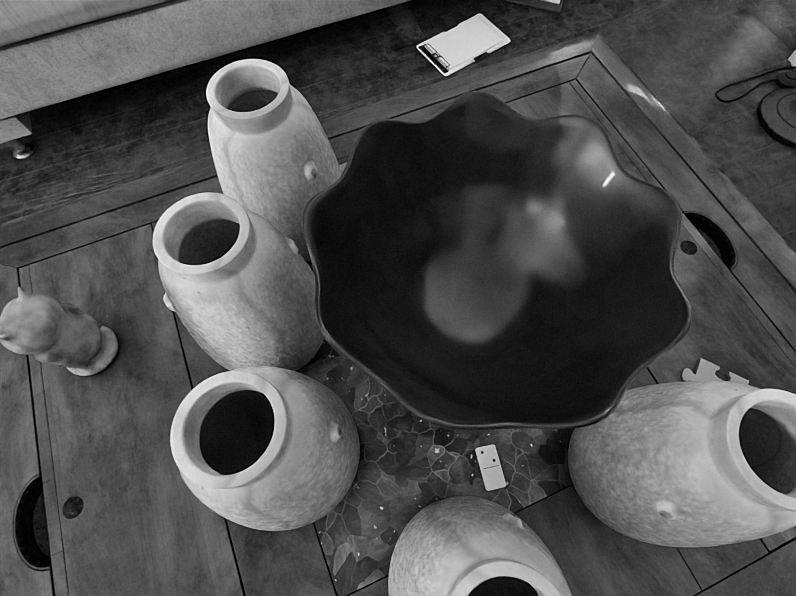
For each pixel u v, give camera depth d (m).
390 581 0.390
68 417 0.555
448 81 0.775
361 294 0.414
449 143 0.438
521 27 1.510
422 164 0.444
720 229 0.655
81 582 0.486
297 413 0.333
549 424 0.305
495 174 0.459
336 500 0.430
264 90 0.473
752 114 1.354
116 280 0.628
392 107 0.749
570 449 0.491
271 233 0.404
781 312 0.602
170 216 0.372
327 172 0.509
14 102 1.126
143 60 1.161
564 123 0.410
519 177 0.454
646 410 0.379
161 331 0.598
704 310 0.604
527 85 0.767
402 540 0.402
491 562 0.274
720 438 0.307
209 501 0.318
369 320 0.405
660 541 0.400
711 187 0.682
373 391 0.565
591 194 0.422
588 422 0.297
